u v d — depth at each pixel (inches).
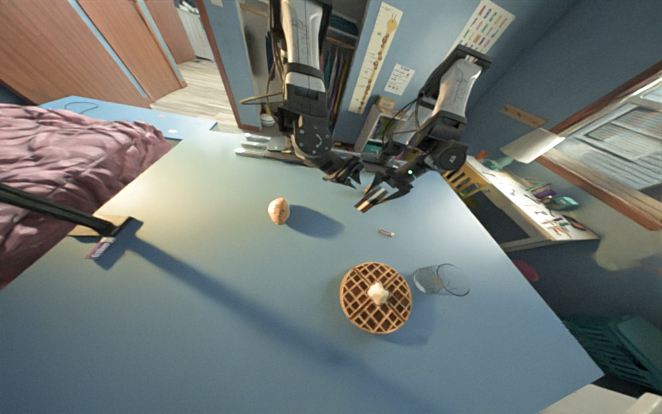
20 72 37.42
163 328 9.72
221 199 16.74
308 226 17.35
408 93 73.04
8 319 8.49
